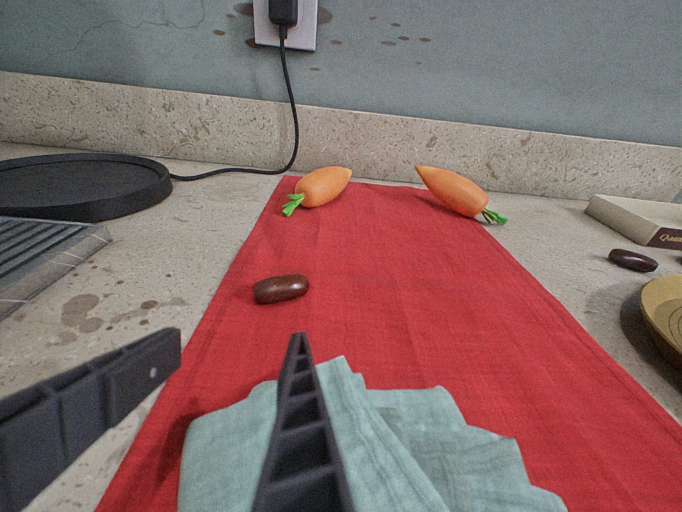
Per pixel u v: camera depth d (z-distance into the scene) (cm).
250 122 44.4
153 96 42.5
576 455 13.1
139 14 38.4
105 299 19.1
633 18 38.3
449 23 38.7
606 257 32.3
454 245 30.2
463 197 35.8
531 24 38.7
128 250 24.1
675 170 48.1
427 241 30.8
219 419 12.2
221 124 44.6
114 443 12.1
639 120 45.2
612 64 41.1
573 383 16.9
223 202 34.6
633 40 39.6
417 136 45.4
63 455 5.5
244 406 12.8
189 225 28.9
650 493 12.3
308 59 41.0
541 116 44.9
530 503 10.6
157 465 11.5
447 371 16.8
